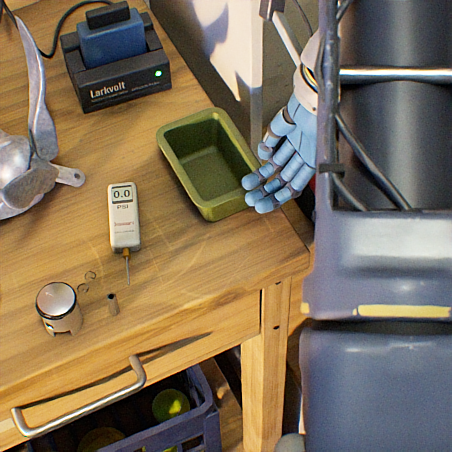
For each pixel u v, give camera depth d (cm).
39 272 101.9
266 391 132.6
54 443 167.6
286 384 151.2
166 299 99.7
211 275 101.2
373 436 39.6
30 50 101.5
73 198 107.3
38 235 104.6
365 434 39.6
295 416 154.3
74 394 107.2
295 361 144.8
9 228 105.2
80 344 97.0
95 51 110.2
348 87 45.4
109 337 97.4
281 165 97.1
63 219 105.7
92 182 108.5
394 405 39.6
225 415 171.0
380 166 43.1
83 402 109.8
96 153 110.9
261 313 113.7
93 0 124.8
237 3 102.0
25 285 101.0
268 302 111.6
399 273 40.3
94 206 106.6
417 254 40.8
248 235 104.0
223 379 174.9
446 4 45.4
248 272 101.4
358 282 40.5
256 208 95.6
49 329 96.5
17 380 94.9
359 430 39.6
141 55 112.6
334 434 39.7
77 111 114.5
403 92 43.6
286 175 96.2
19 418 102.4
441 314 39.8
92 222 105.4
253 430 149.3
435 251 40.8
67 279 101.4
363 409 39.6
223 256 102.5
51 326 96.3
